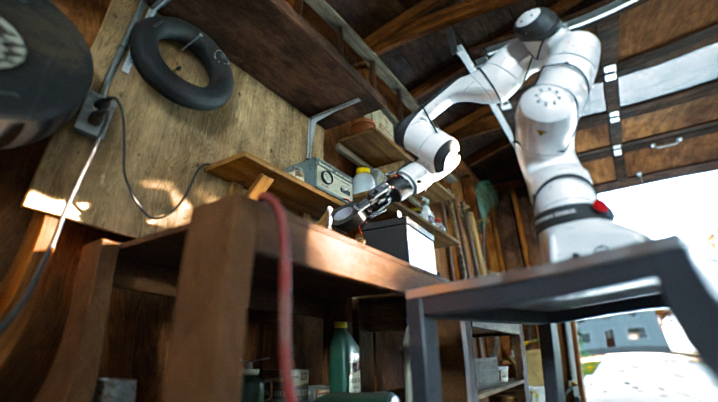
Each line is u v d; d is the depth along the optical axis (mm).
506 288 487
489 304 499
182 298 453
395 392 1303
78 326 594
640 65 2022
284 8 1043
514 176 3996
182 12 1014
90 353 575
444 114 3076
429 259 1037
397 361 1817
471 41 2500
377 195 962
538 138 671
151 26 887
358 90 1371
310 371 1317
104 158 804
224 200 477
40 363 690
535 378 2311
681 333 327
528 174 720
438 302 565
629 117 2495
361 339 1289
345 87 1355
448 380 954
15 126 567
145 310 901
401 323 1271
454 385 941
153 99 947
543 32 789
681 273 336
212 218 478
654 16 1783
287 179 1078
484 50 2017
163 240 623
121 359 813
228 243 442
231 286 426
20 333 613
